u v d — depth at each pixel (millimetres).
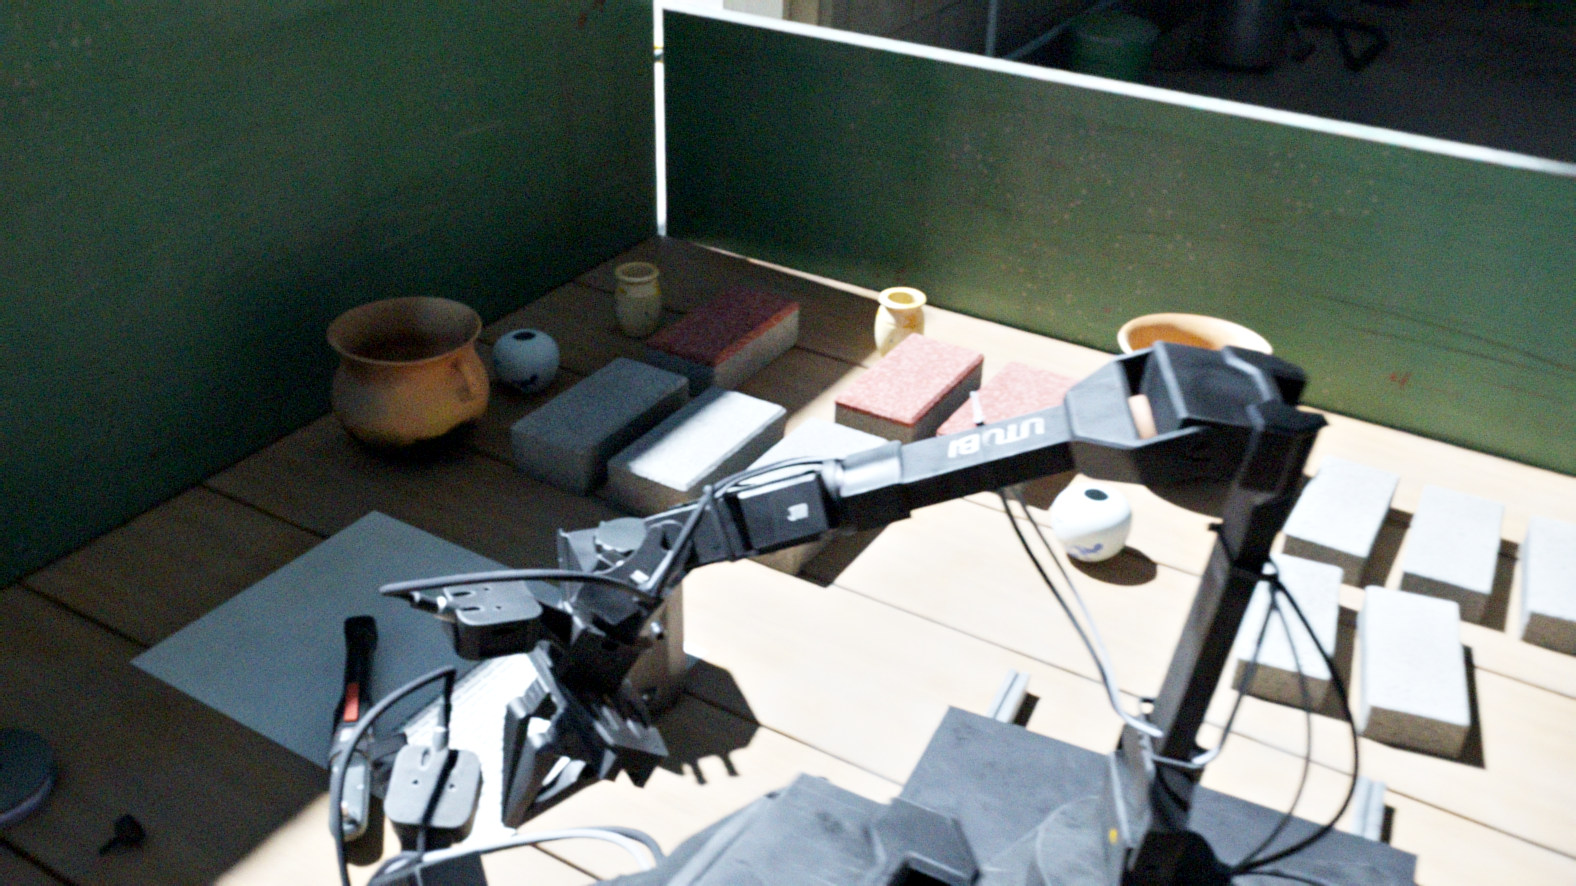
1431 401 1689
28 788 1122
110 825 1121
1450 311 1635
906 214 1947
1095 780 1157
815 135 1968
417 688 801
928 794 1138
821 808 516
